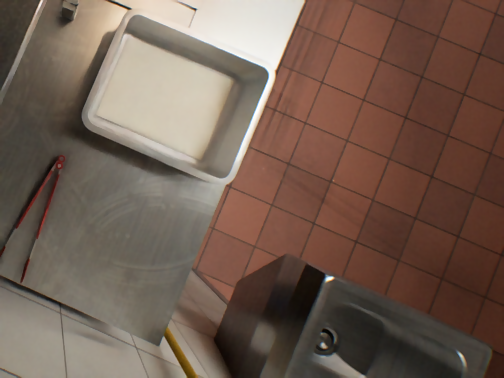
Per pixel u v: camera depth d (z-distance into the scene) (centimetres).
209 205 57.6
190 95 58.0
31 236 57.7
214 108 57.8
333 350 70.7
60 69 58.9
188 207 57.7
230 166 51.9
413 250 144.3
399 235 144.7
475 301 143.1
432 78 147.4
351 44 148.4
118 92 58.1
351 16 149.0
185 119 57.8
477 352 58.8
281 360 60.8
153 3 59.3
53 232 57.7
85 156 58.2
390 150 146.3
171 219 57.6
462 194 145.1
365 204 145.4
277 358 61.7
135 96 58.1
